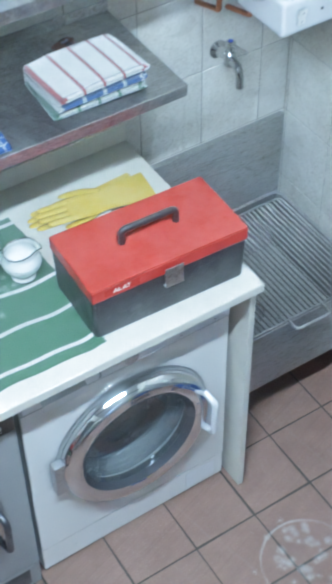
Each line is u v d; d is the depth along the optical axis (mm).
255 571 3129
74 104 2420
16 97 2487
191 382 2847
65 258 2485
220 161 3302
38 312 2592
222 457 3339
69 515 3001
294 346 3257
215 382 2994
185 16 2891
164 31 2882
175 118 3111
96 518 3093
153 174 2929
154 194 2852
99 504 3054
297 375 3610
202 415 2969
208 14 2932
